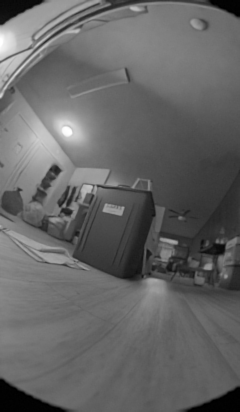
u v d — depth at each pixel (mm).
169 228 7673
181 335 148
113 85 1693
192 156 2646
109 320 177
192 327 181
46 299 163
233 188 2659
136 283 663
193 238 7816
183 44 754
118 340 119
